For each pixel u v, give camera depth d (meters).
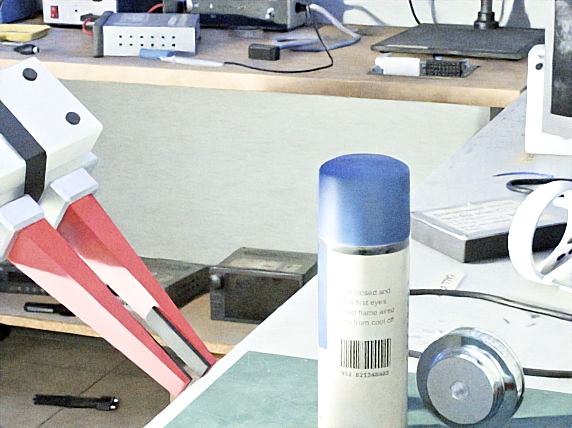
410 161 2.827
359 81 2.162
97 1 2.675
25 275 2.815
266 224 2.981
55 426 2.778
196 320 2.674
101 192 3.106
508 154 1.680
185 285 2.772
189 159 3.006
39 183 0.526
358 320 0.842
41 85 0.545
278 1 2.639
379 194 0.821
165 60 2.322
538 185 1.537
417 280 1.222
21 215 0.511
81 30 2.703
